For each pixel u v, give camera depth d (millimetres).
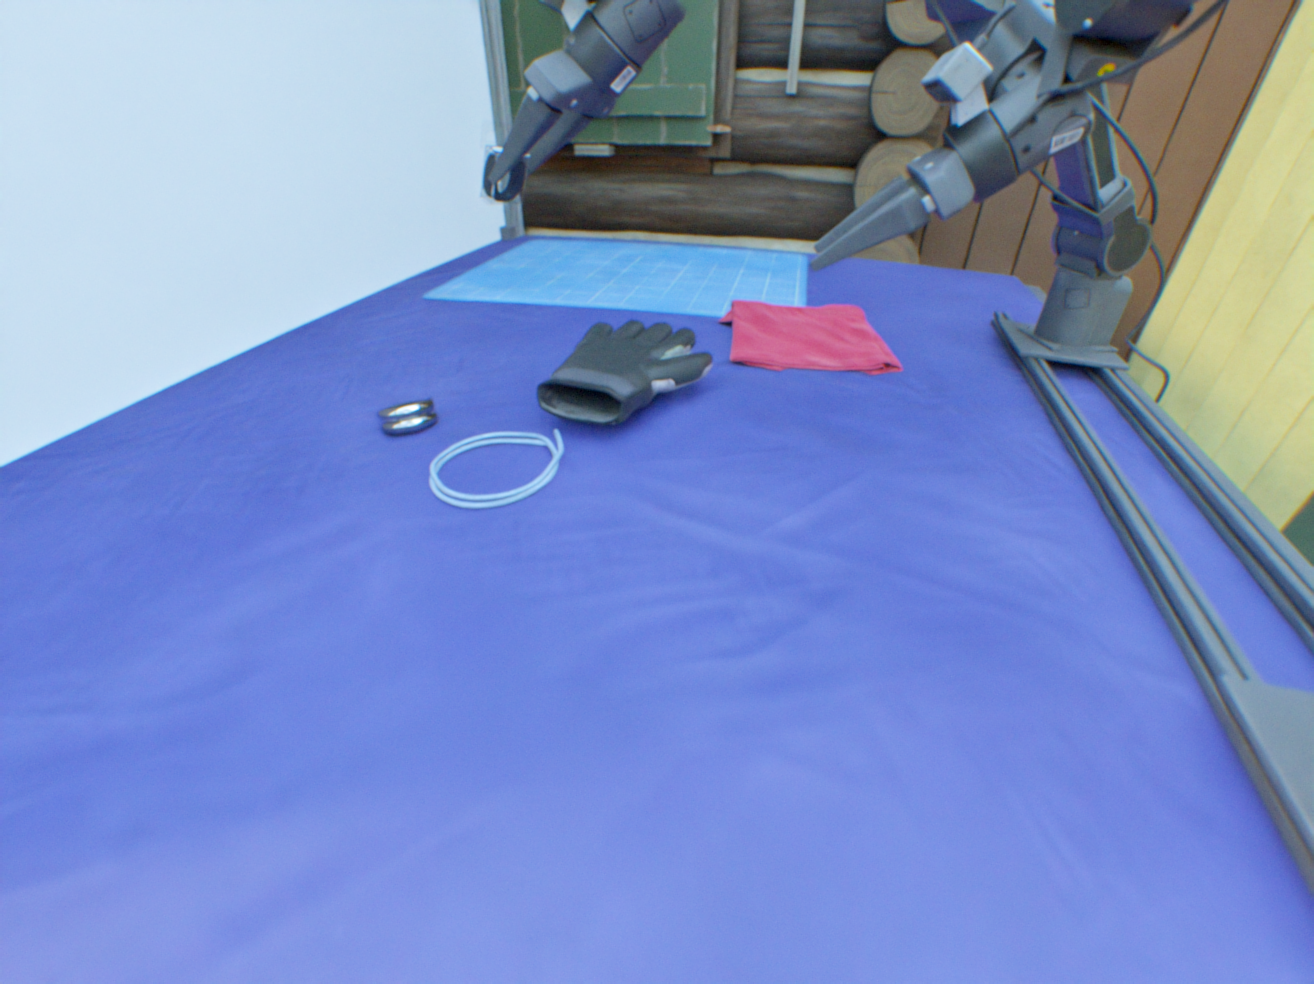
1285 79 1054
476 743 267
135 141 526
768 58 1317
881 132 1301
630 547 385
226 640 314
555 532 398
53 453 492
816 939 199
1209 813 230
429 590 351
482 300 839
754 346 658
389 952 194
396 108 857
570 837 231
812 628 327
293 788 245
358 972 189
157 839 223
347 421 534
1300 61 1018
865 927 202
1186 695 281
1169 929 195
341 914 204
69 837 221
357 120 790
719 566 370
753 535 395
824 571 365
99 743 258
